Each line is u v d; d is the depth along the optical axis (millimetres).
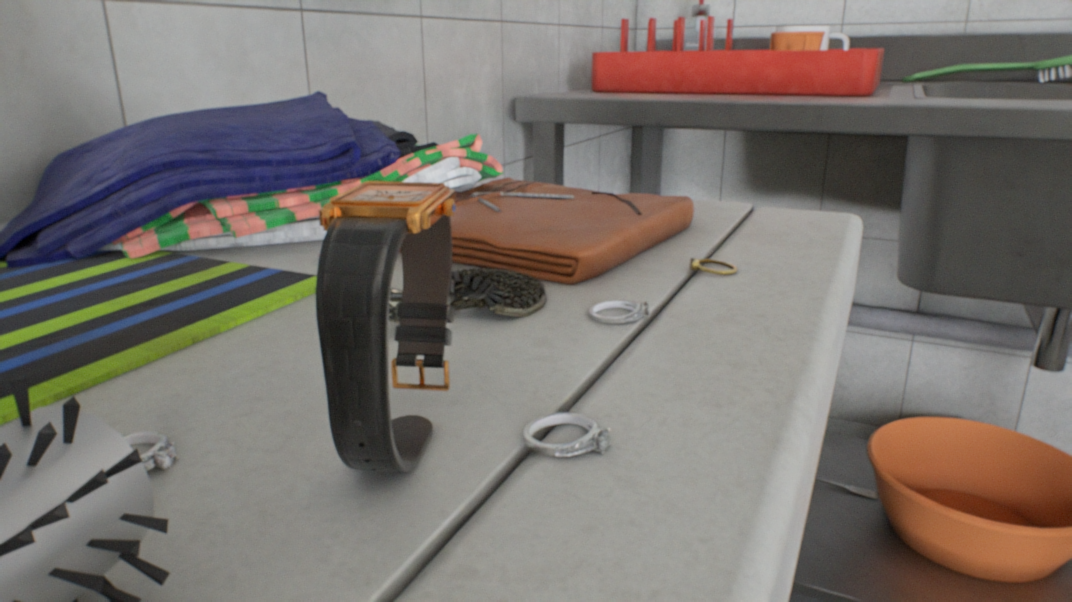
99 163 413
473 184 449
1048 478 1234
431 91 895
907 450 1332
